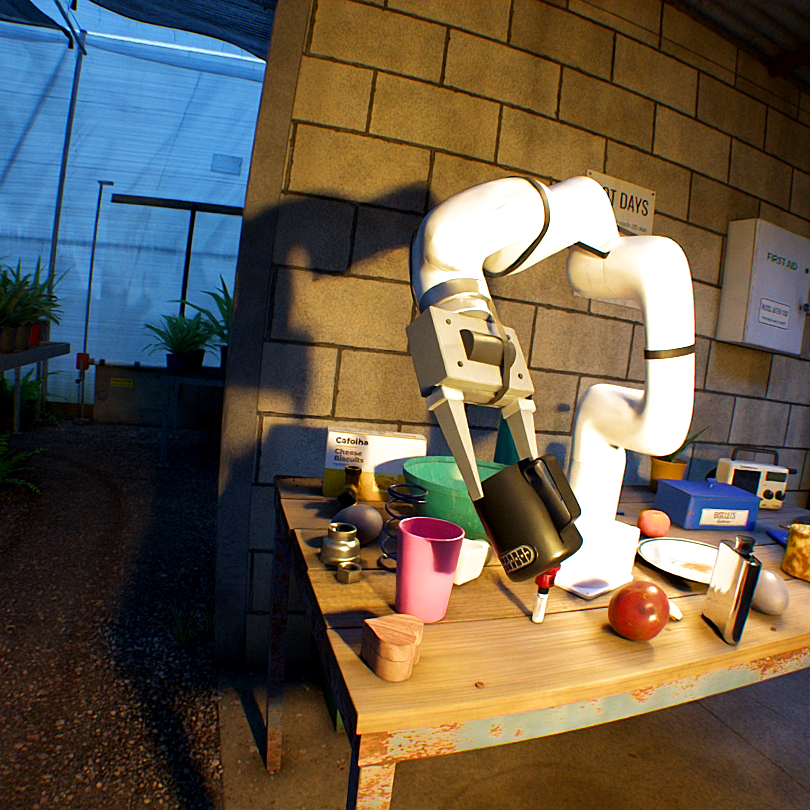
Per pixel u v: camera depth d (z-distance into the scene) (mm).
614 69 1680
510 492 483
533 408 580
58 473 3167
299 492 1059
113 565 2148
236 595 1573
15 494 2696
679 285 613
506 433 1196
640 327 1873
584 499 761
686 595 764
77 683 1388
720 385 2049
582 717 537
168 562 2275
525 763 1346
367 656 527
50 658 1467
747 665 622
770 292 1868
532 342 1745
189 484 3386
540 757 1373
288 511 945
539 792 1240
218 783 1150
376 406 1618
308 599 716
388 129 1489
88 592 1888
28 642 1515
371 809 479
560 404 1817
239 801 1103
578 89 1651
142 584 2042
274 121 1385
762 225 1806
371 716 449
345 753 1321
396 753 469
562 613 680
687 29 1748
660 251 609
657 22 1703
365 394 1602
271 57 1348
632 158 1756
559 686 517
